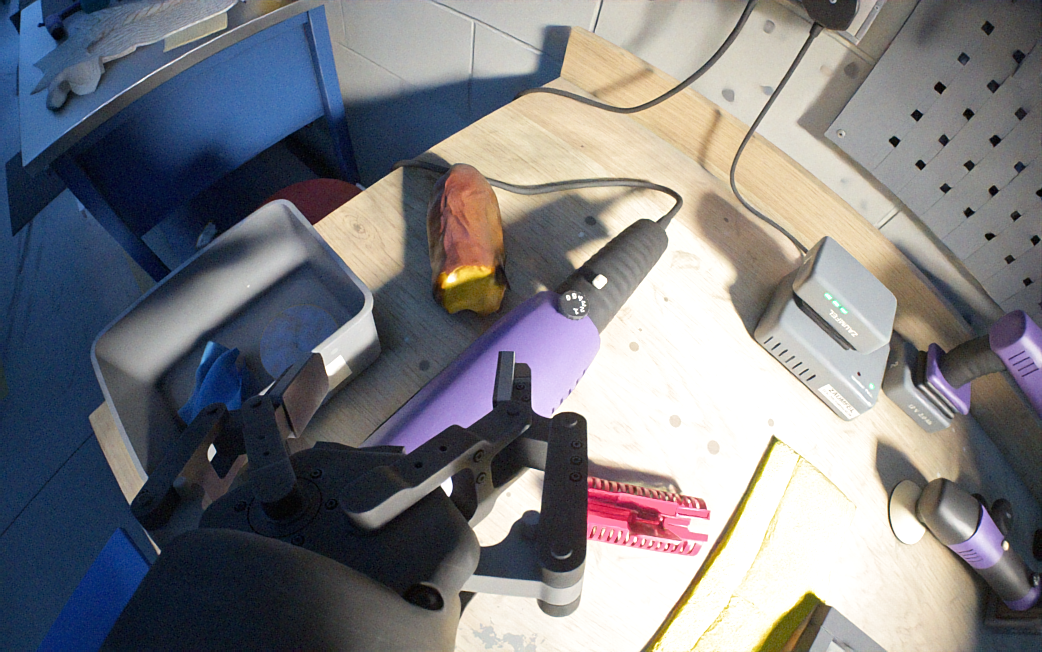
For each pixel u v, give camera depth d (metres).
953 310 0.357
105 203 0.597
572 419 0.131
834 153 0.395
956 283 0.355
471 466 0.119
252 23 0.599
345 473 0.115
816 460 0.342
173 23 0.583
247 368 0.318
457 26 0.658
